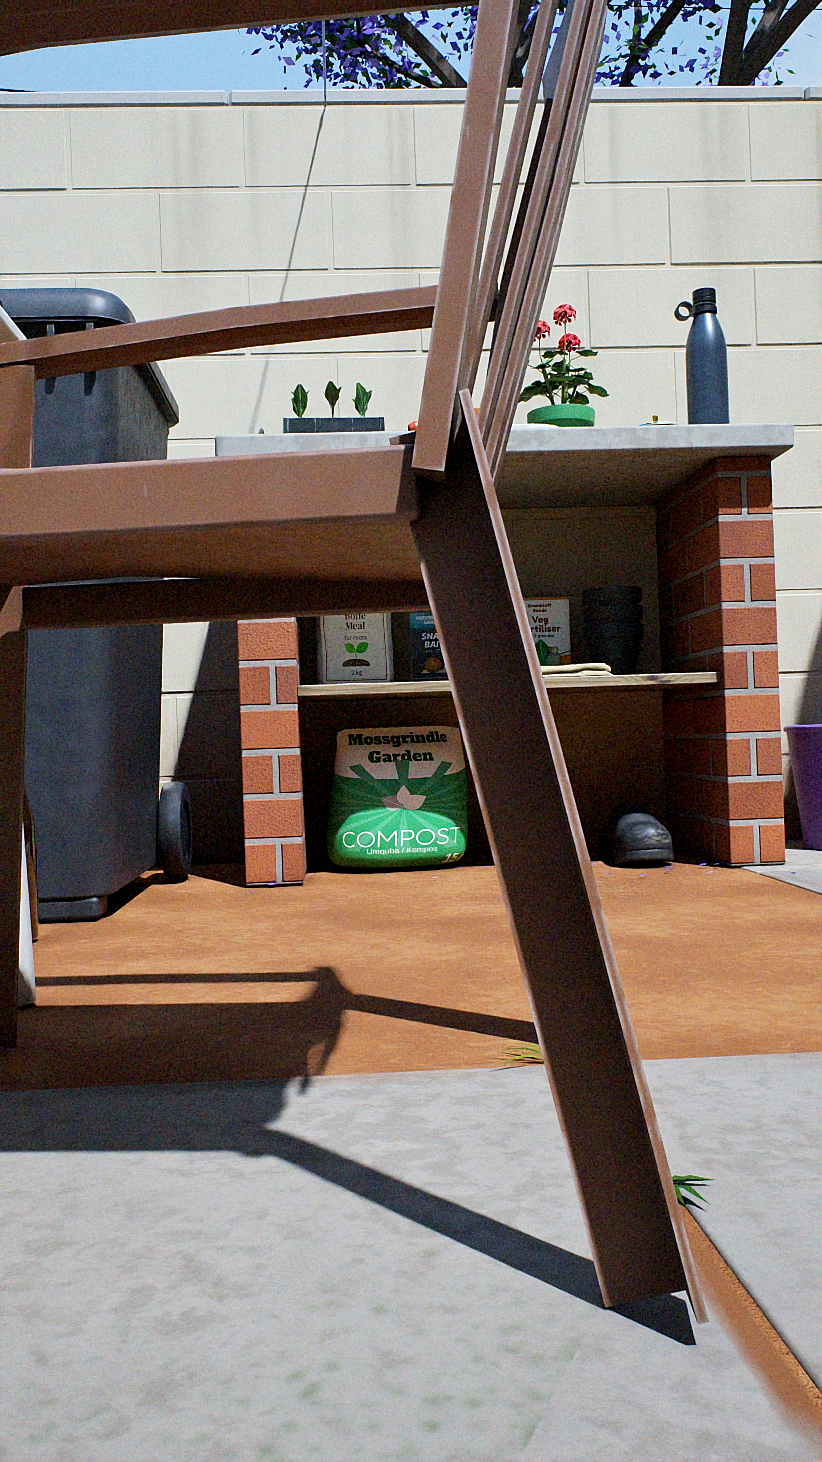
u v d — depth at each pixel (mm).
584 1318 564
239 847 2777
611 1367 520
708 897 1949
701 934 1606
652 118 2836
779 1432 468
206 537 815
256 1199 724
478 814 2805
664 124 2837
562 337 2688
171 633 2772
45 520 617
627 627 2559
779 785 2331
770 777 2330
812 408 2851
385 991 1316
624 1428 474
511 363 767
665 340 2833
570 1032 582
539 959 587
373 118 2804
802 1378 511
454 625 604
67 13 589
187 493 610
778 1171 740
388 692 2315
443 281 576
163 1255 649
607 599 2560
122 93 2774
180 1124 872
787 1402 485
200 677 2775
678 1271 569
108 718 1916
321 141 2798
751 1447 459
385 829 2438
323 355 2797
